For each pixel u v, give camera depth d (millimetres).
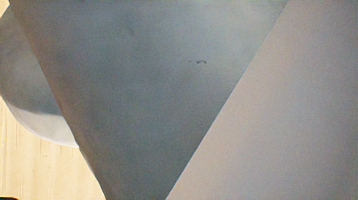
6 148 530
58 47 85
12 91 174
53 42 85
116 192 85
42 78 171
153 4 80
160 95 80
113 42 81
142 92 80
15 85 174
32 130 177
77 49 83
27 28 89
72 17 83
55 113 168
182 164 80
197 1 80
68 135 171
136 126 81
